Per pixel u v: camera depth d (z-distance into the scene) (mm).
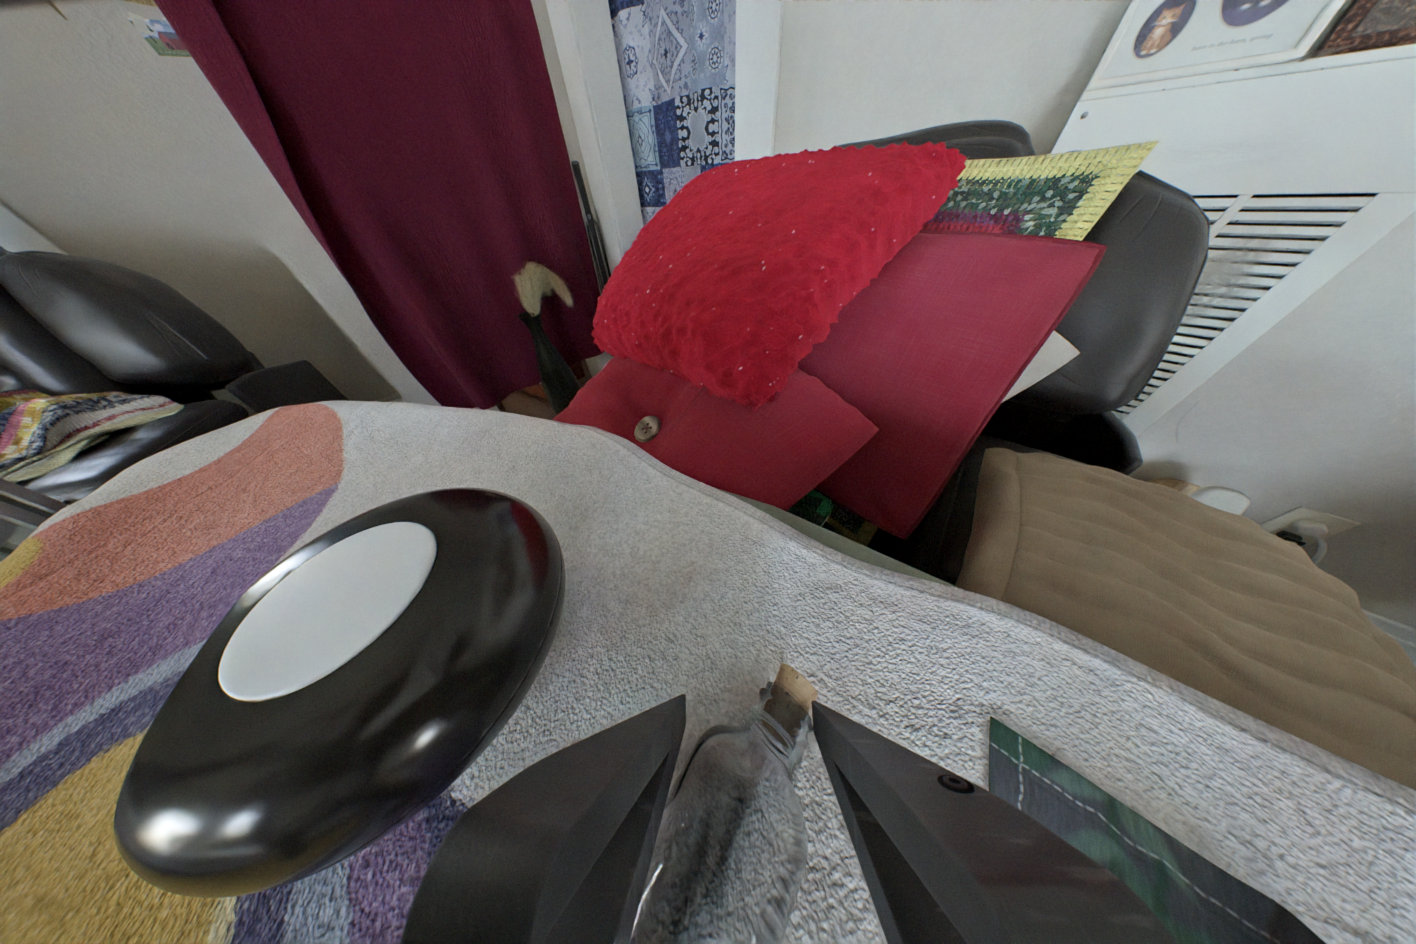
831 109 801
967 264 321
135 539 202
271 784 73
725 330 265
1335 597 249
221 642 93
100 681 143
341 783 76
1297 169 428
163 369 782
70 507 214
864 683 127
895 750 71
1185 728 111
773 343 255
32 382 706
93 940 93
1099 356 437
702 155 1274
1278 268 473
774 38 786
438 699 88
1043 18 553
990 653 131
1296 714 201
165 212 1043
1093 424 572
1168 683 120
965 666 128
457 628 96
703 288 289
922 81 679
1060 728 113
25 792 117
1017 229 343
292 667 86
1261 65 435
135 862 70
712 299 277
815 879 93
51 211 920
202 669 88
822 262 270
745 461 314
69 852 106
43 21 828
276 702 81
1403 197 397
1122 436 486
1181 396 599
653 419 421
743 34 822
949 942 56
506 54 1110
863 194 291
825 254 270
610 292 406
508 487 222
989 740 112
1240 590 254
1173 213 372
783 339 253
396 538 117
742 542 177
